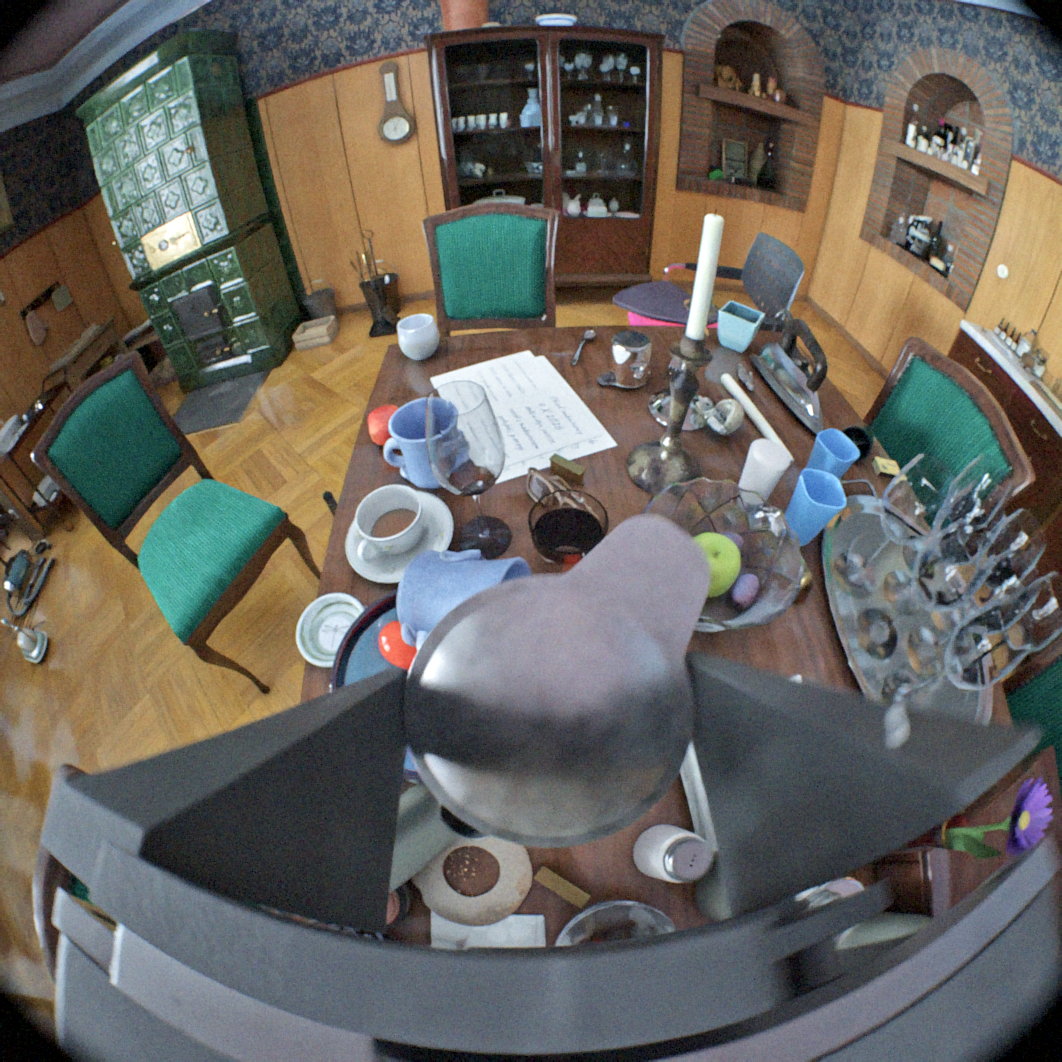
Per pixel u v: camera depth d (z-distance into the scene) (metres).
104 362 1.972
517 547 0.565
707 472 0.635
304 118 1.619
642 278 2.403
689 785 0.362
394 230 2.403
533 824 0.094
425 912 0.298
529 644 0.100
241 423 2.068
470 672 0.101
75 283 1.610
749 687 0.072
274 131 1.628
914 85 0.817
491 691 0.098
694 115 1.797
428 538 0.567
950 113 0.838
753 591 0.465
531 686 0.097
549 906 0.304
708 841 0.305
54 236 1.204
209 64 0.865
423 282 2.750
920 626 0.443
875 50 0.878
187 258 1.661
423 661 0.106
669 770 0.096
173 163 1.189
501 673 0.099
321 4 0.958
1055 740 0.257
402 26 1.247
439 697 0.102
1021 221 0.705
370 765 0.079
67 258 1.432
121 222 1.310
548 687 0.096
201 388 2.404
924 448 0.662
